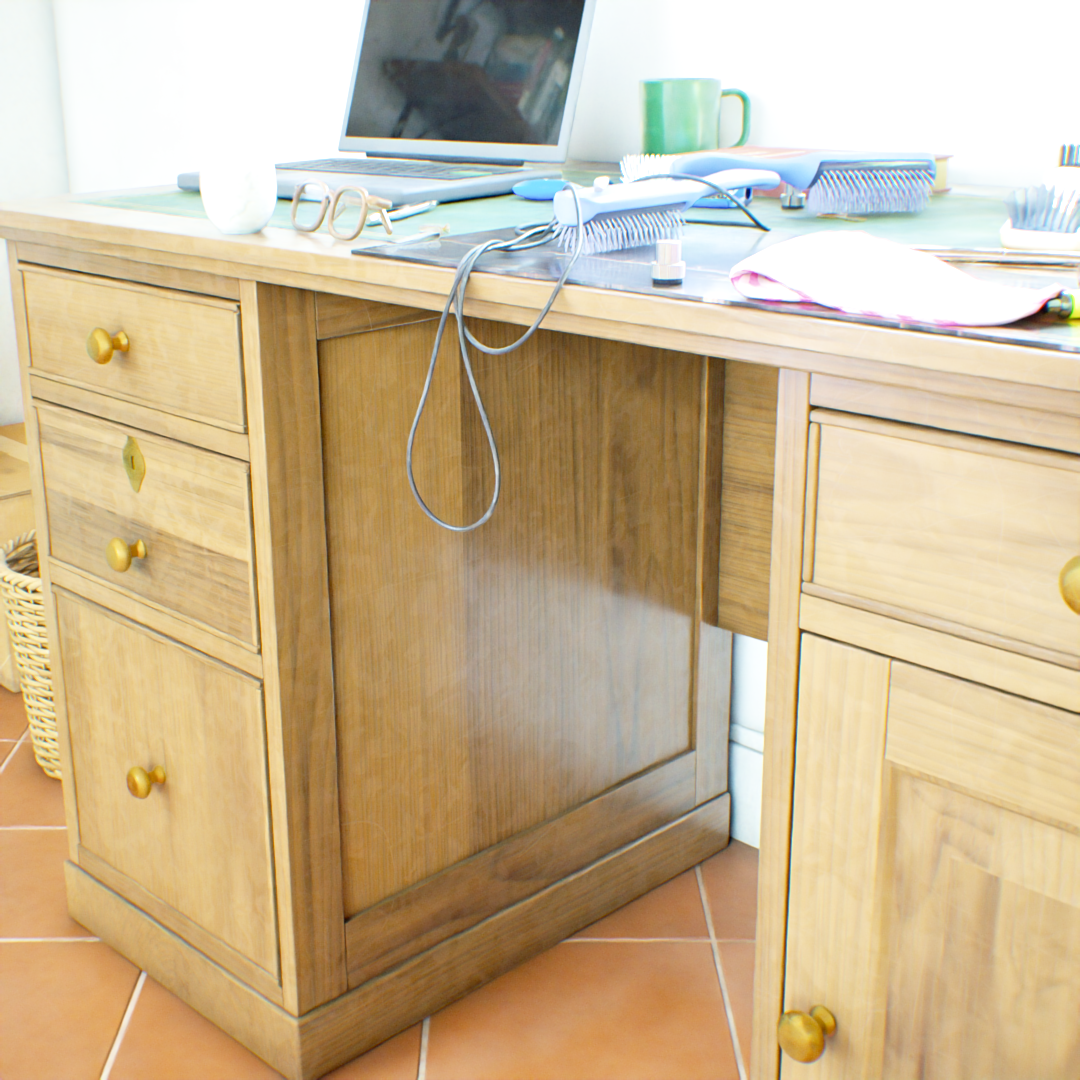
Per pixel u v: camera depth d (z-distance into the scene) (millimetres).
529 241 1152
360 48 1724
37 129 2667
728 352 900
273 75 2251
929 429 839
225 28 2309
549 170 1523
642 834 1763
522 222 1283
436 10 1652
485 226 1264
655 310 924
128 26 2492
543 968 1648
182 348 1350
